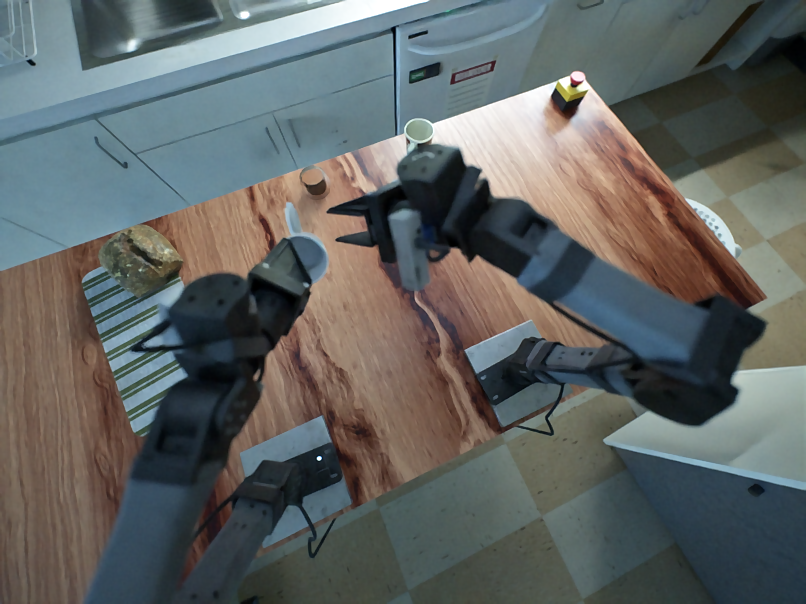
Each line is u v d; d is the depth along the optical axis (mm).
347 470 651
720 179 1847
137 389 694
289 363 718
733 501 866
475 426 680
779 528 775
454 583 1226
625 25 1366
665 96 2051
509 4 1034
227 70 880
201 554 603
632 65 1629
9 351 720
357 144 1337
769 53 2057
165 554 250
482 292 778
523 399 685
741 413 985
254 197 858
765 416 912
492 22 1068
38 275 779
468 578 1232
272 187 868
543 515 1302
